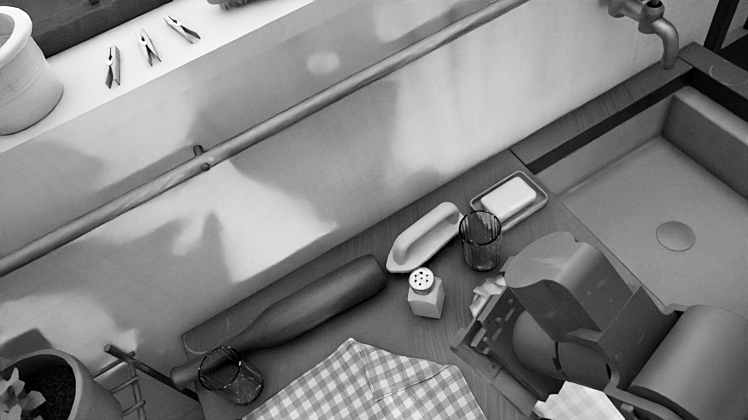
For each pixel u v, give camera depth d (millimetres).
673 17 1010
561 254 342
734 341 290
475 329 446
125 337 855
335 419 781
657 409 290
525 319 433
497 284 834
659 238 1044
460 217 908
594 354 354
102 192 654
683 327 311
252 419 803
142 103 602
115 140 616
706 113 1045
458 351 436
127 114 602
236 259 861
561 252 345
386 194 941
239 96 658
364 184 893
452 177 1006
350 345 837
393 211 986
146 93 596
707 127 1054
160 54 616
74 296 744
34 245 618
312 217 884
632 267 1022
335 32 665
